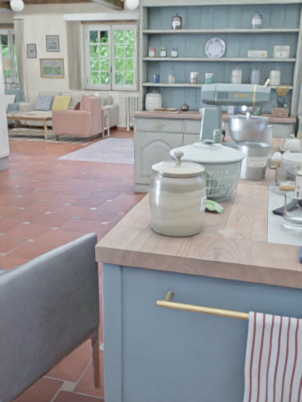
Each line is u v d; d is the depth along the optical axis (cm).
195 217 112.8
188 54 482.4
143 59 474.3
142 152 481.4
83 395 186.2
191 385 115.8
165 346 114.4
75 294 162.8
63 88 1020.3
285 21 447.8
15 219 402.4
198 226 115.1
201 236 114.5
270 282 98.4
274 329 97.7
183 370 115.1
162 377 117.6
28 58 1021.6
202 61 480.6
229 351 109.8
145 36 479.3
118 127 1011.8
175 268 103.7
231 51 469.8
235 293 104.7
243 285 103.6
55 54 1001.5
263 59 442.6
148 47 491.6
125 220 125.8
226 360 110.8
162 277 108.7
